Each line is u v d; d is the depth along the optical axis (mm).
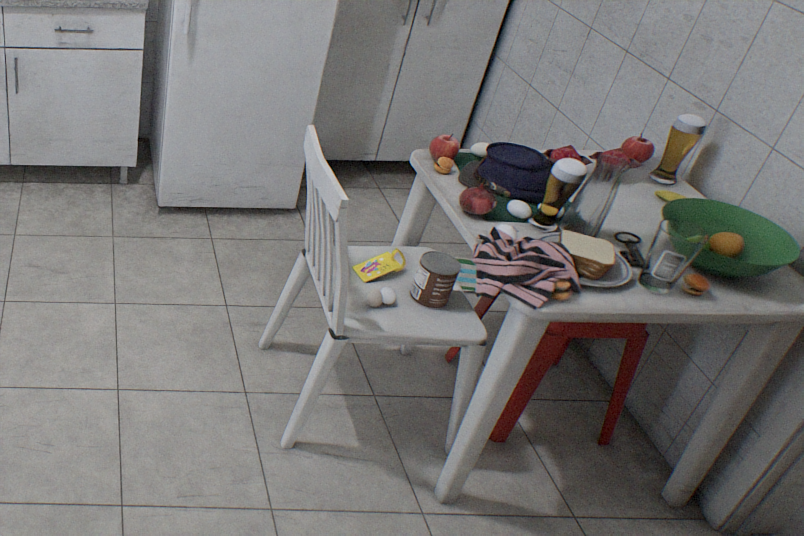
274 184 3026
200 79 2776
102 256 2879
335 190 1737
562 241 1717
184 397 2295
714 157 1983
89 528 1929
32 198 3215
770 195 1816
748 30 1886
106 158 3186
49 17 2846
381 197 3249
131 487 2030
